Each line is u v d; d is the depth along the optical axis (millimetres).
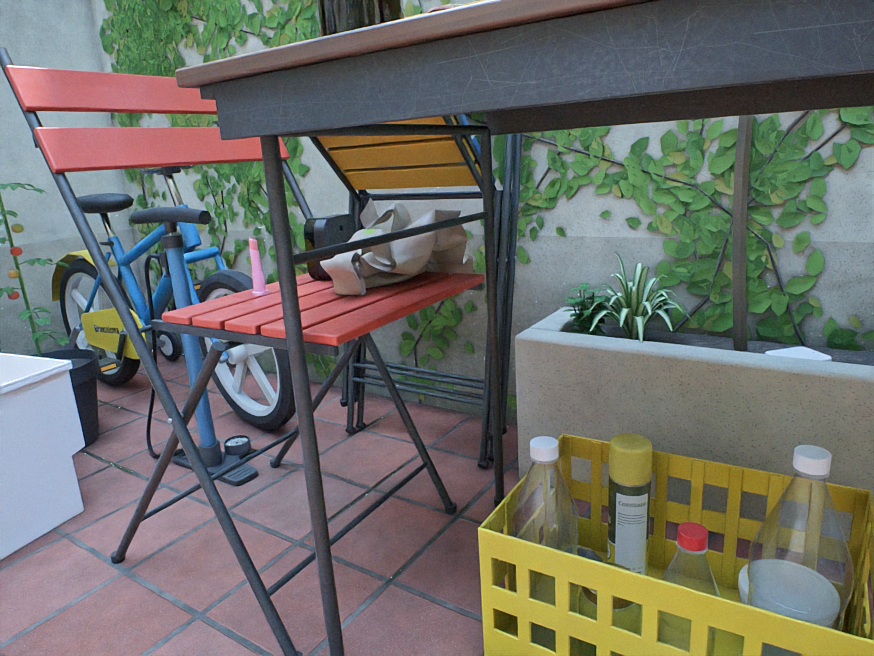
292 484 1240
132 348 1655
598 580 647
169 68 1835
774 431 908
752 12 316
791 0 306
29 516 1087
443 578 934
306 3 1481
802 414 880
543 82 386
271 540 1057
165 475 1310
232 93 538
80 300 1875
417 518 1095
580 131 1191
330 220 922
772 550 813
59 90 809
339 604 892
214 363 735
